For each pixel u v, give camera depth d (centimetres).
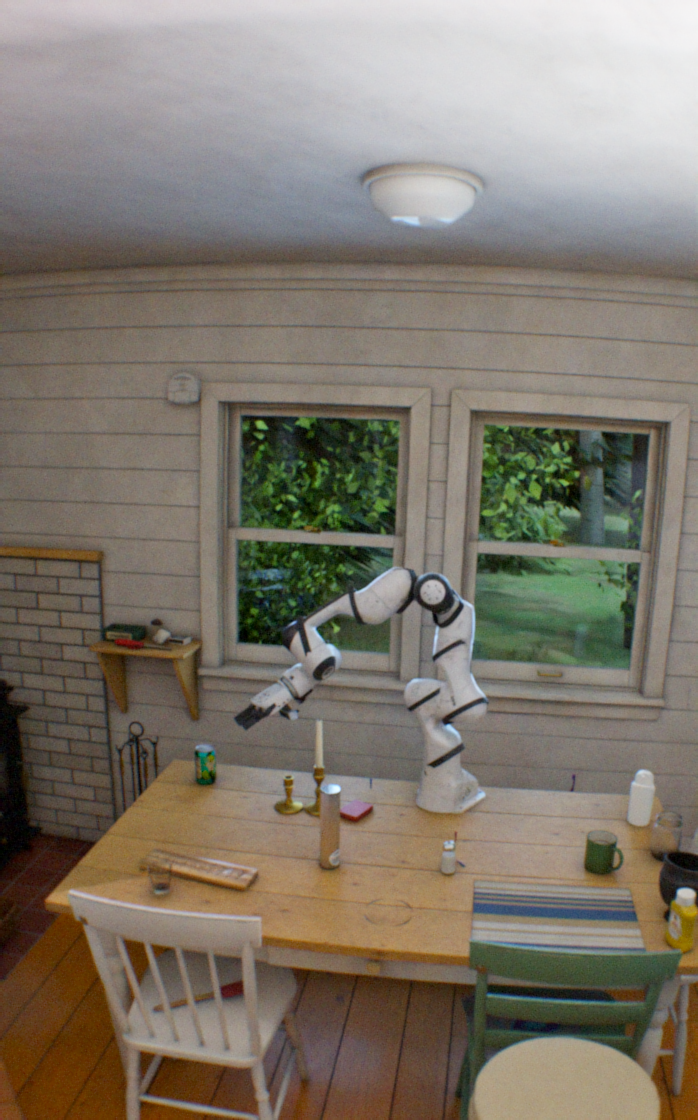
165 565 319.9
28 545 323.4
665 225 206.4
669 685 312.5
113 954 189.8
